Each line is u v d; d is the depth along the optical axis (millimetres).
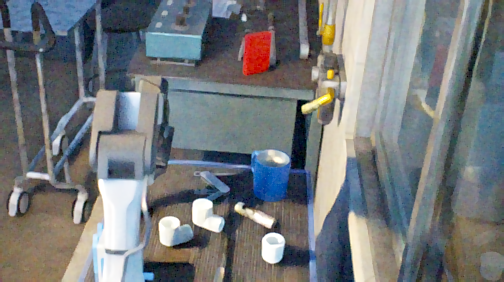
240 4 2977
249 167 1649
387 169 1566
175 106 2424
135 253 1001
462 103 966
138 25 3451
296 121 3502
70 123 3768
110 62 4509
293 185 1607
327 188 2105
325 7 2744
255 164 1525
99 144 969
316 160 2445
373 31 1614
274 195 1530
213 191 1564
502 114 2028
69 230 2956
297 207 1531
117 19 3502
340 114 1915
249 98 2393
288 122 2435
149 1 5611
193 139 2490
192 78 2296
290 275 1331
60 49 4424
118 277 1017
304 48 2467
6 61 4416
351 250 1495
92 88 3828
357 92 1738
